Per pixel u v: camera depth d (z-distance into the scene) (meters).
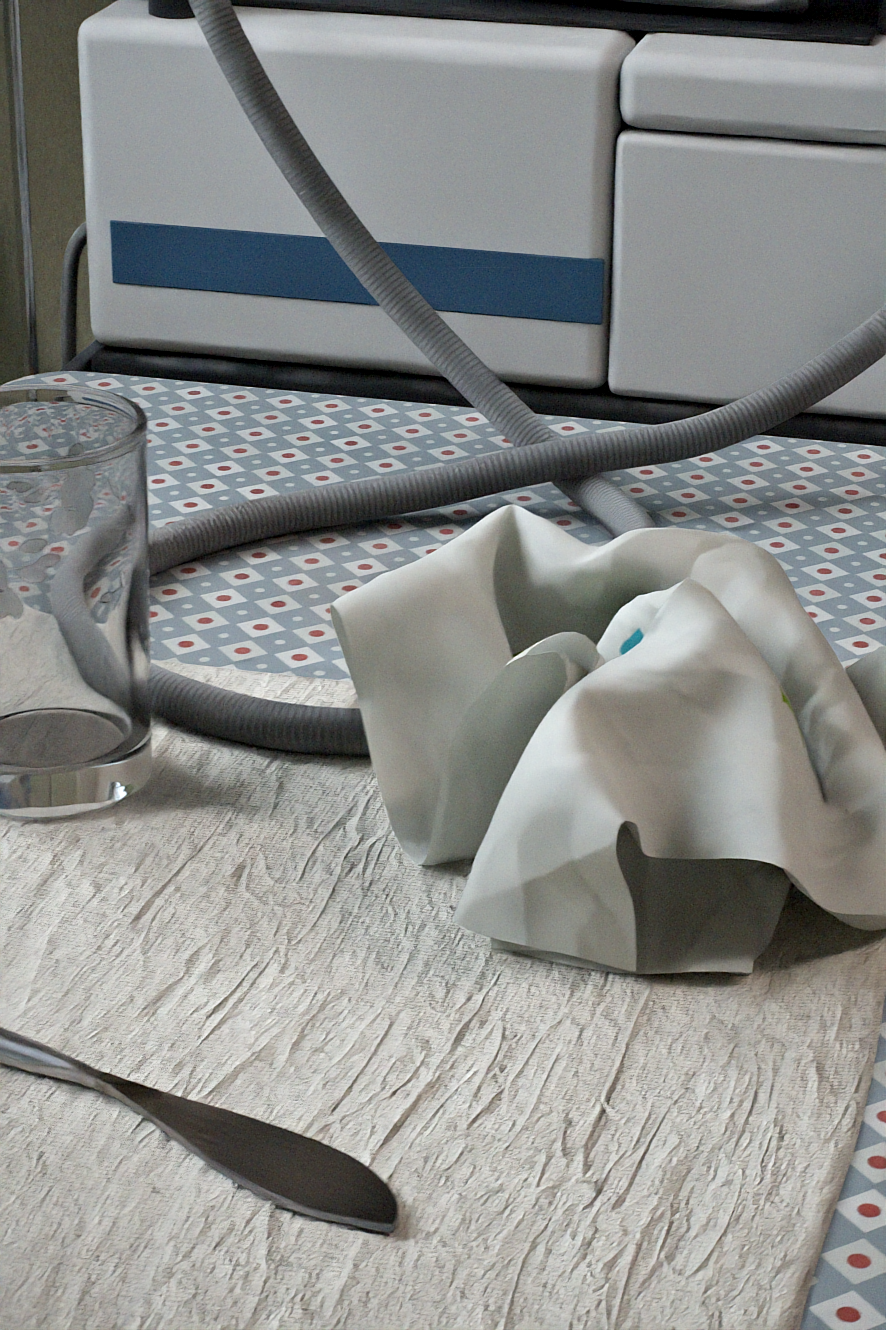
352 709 0.758
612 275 1.023
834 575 0.877
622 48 1.007
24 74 1.457
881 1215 0.575
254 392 1.029
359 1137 0.598
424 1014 0.643
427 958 0.665
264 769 0.753
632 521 0.881
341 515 0.903
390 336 1.052
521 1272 0.556
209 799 0.738
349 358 1.060
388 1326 0.541
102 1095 0.612
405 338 1.051
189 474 0.953
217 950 0.668
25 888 0.694
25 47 1.454
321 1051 0.628
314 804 0.735
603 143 1.002
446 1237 0.567
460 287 1.036
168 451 0.973
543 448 0.913
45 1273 0.555
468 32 1.016
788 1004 0.647
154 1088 0.609
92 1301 0.547
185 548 0.875
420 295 0.951
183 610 0.850
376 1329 0.540
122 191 1.055
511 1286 0.552
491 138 1.010
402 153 1.021
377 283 0.947
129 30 1.030
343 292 1.049
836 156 0.982
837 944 0.672
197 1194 0.579
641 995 0.651
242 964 0.662
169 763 0.756
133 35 1.030
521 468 0.911
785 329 1.012
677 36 1.012
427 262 1.035
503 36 1.010
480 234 1.026
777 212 0.995
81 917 0.680
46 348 1.529
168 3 1.030
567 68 0.993
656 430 0.918
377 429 0.994
